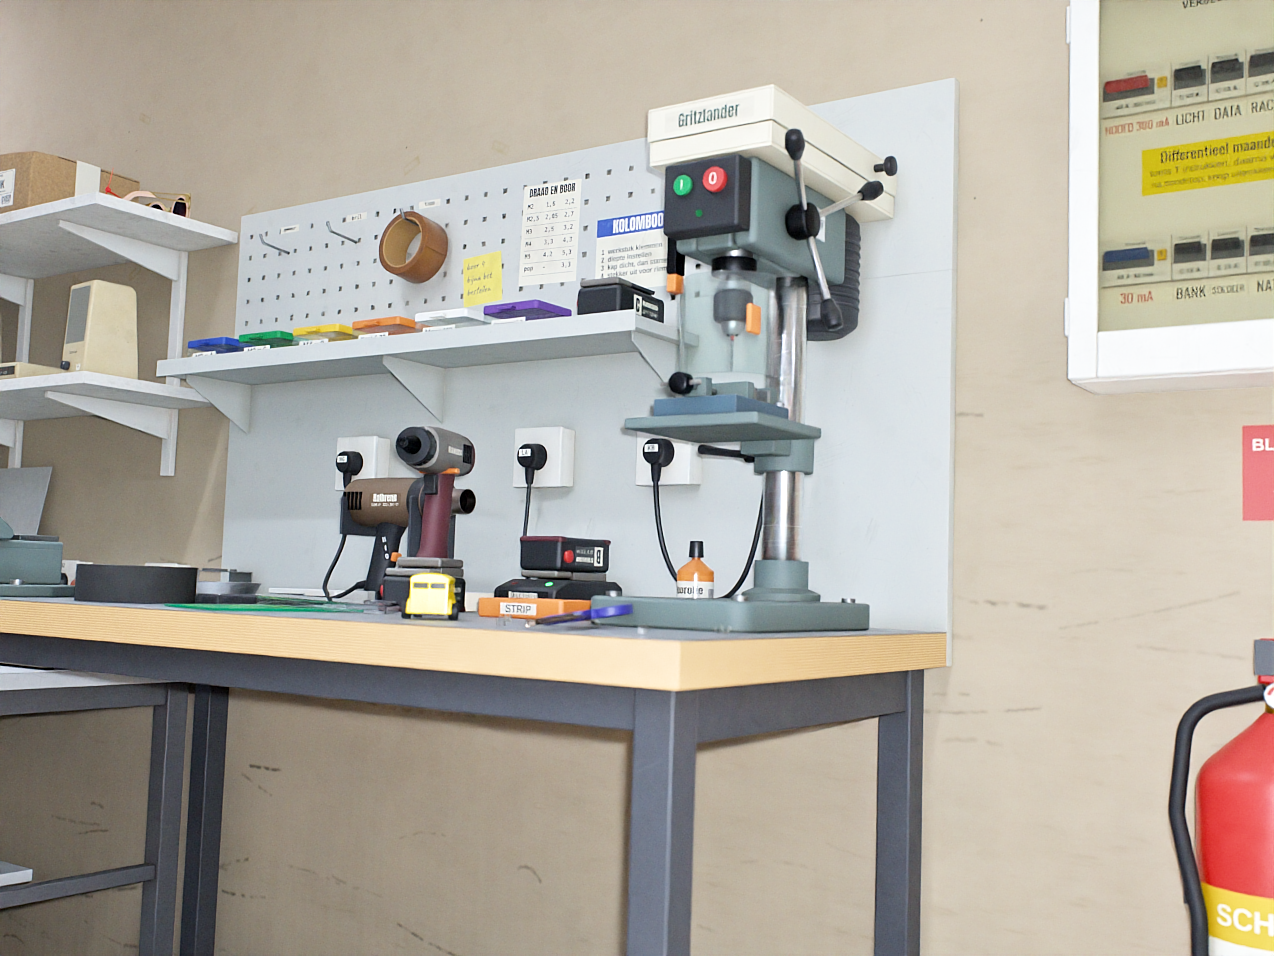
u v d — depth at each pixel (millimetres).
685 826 1099
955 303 1577
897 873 1486
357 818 2069
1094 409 1484
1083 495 1483
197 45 2471
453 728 1974
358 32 2224
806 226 1417
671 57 1855
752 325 1365
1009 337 1547
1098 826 1443
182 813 2306
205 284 2396
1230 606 1388
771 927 1653
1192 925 1237
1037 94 1553
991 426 1549
